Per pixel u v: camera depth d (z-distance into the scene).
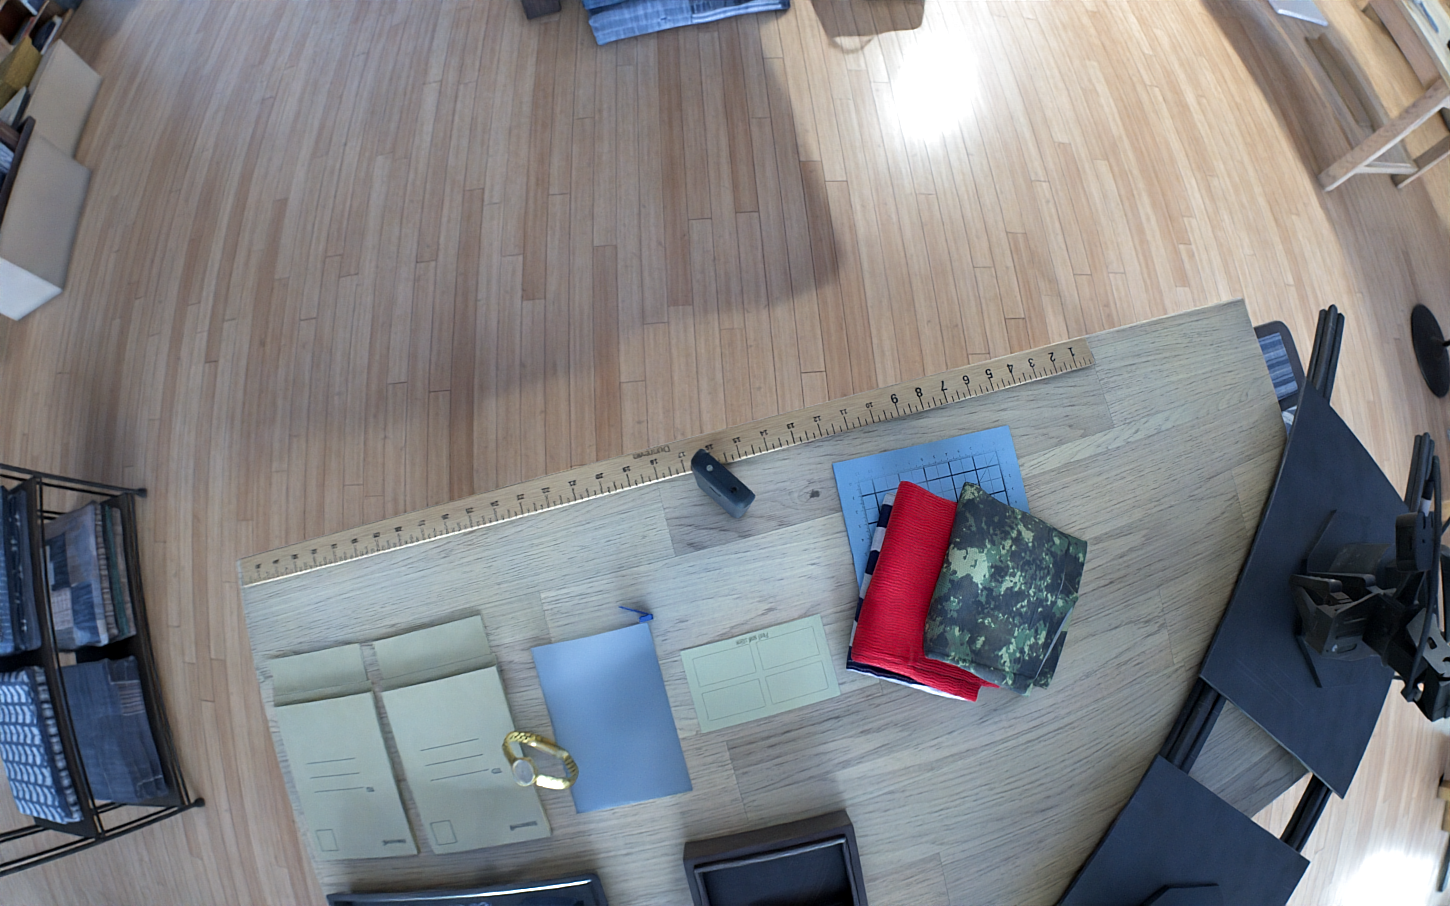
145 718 1.114
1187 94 1.532
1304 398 0.535
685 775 0.513
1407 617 0.299
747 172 1.446
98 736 0.986
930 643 0.494
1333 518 0.503
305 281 1.405
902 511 0.522
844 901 0.484
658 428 1.340
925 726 0.520
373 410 1.347
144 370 1.369
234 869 1.140
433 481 1.319
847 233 1.419
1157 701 0.519
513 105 1.487
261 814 1.174
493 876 0.493
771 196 1.435
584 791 0.509
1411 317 1.415
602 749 0.516
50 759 0.746
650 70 1.503
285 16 1.590
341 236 1.426
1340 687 0.478
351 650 0.527
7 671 0.821
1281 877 0.440
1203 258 1.425
